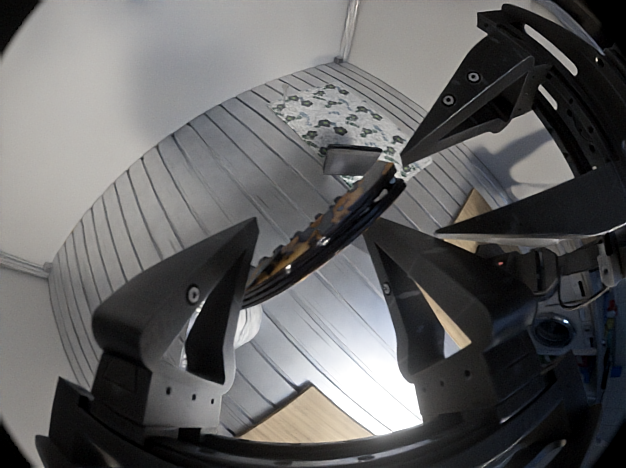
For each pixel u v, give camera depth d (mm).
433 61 416
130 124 333
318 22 432
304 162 449
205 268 51
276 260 81
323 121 496
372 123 513
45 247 253
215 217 391
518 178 436
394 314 69
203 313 65
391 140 496
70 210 304
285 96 523
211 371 57
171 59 284
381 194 79
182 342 309
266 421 262
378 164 83
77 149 238
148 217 377
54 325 229
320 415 274
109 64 171
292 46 480
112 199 383
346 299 361
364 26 466
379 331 345
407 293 69
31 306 162
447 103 52
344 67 641
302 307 352
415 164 476
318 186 431
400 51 469
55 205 246
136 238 359
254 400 286
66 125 173
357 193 76
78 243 331
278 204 410
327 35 504
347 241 74
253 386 302
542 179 352
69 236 331
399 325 65
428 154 74
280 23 375
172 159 432
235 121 483
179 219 383
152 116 371
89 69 138
